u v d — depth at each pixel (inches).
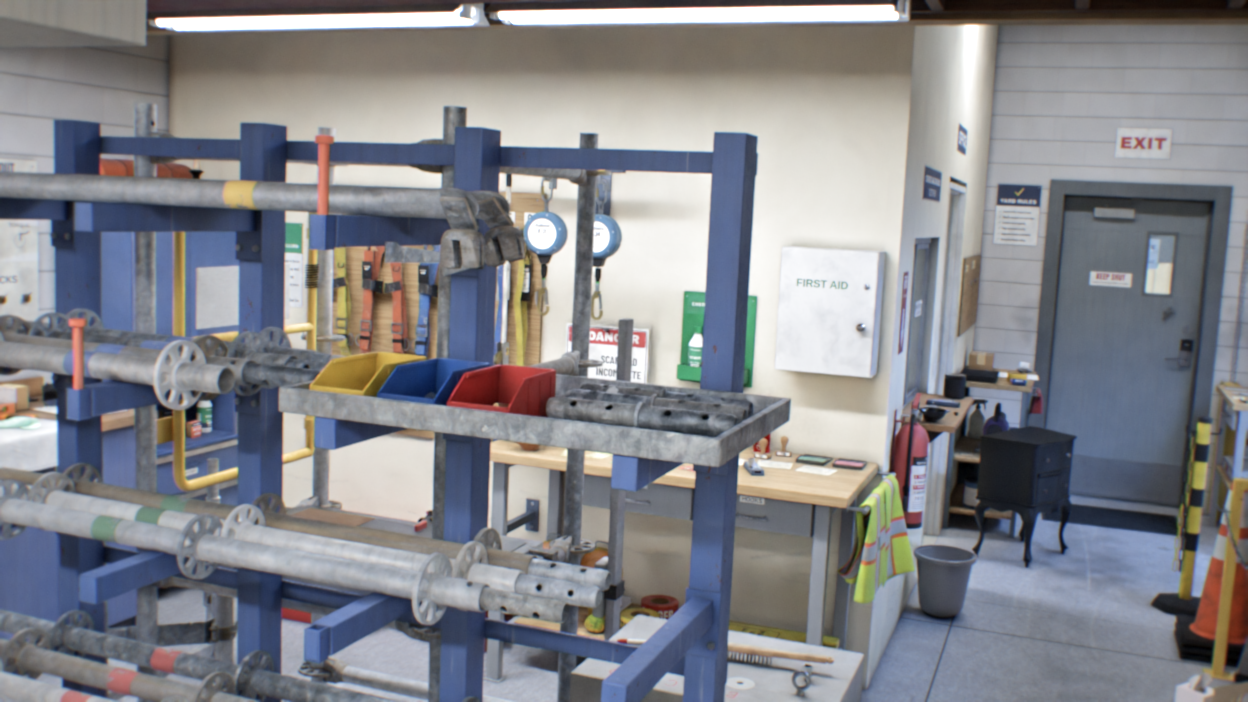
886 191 170.74
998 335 315.04
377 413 71.34
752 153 80.94
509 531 187.23
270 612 99.26
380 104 199.54
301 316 209.46
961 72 230.99
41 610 168.32
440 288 94.91
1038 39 304.27
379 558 84.30
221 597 123.68
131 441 182.28
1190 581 222.23
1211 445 298.70
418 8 139.44
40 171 189.90
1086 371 313.57
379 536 88.80
